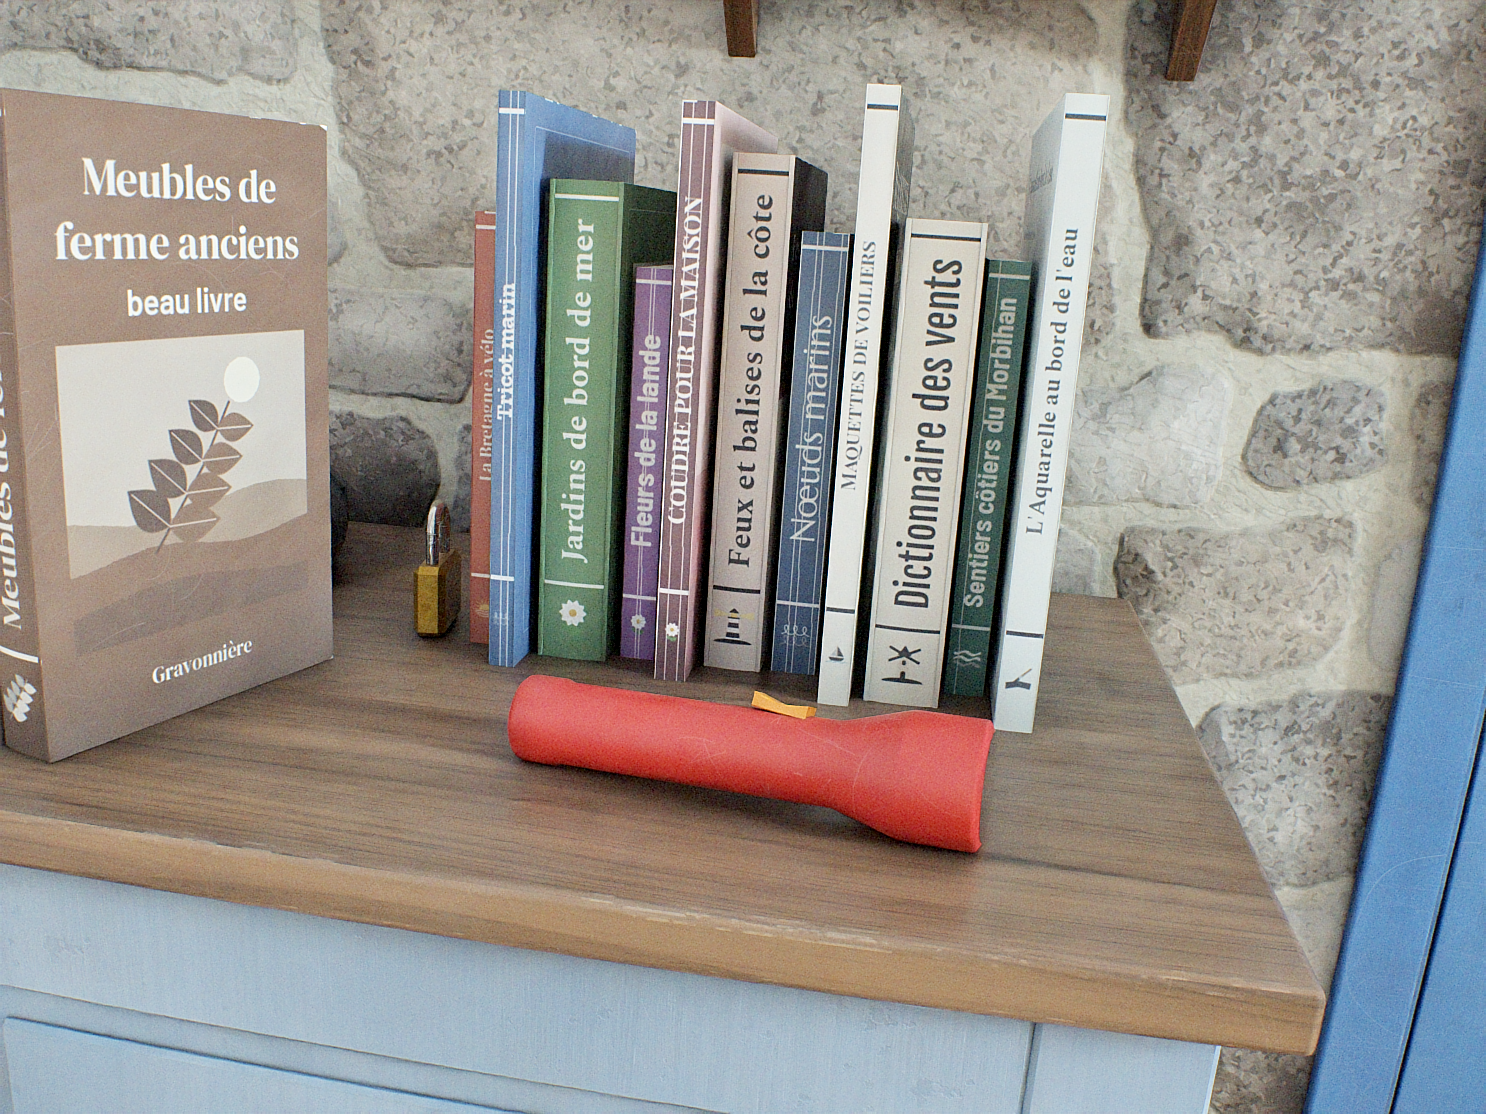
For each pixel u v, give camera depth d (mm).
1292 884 781
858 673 580
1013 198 712
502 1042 408
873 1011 384
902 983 363
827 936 364
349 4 745
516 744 454
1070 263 476
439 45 742
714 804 439
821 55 710
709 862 399
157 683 470
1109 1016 355
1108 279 715
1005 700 520
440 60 744
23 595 422
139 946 422
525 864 390
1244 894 398
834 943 364
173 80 772
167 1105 441
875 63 707
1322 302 699
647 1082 403
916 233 499
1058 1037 376
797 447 551
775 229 527
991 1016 378
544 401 549
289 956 413
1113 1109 379
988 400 529
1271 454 723
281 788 429
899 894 386
